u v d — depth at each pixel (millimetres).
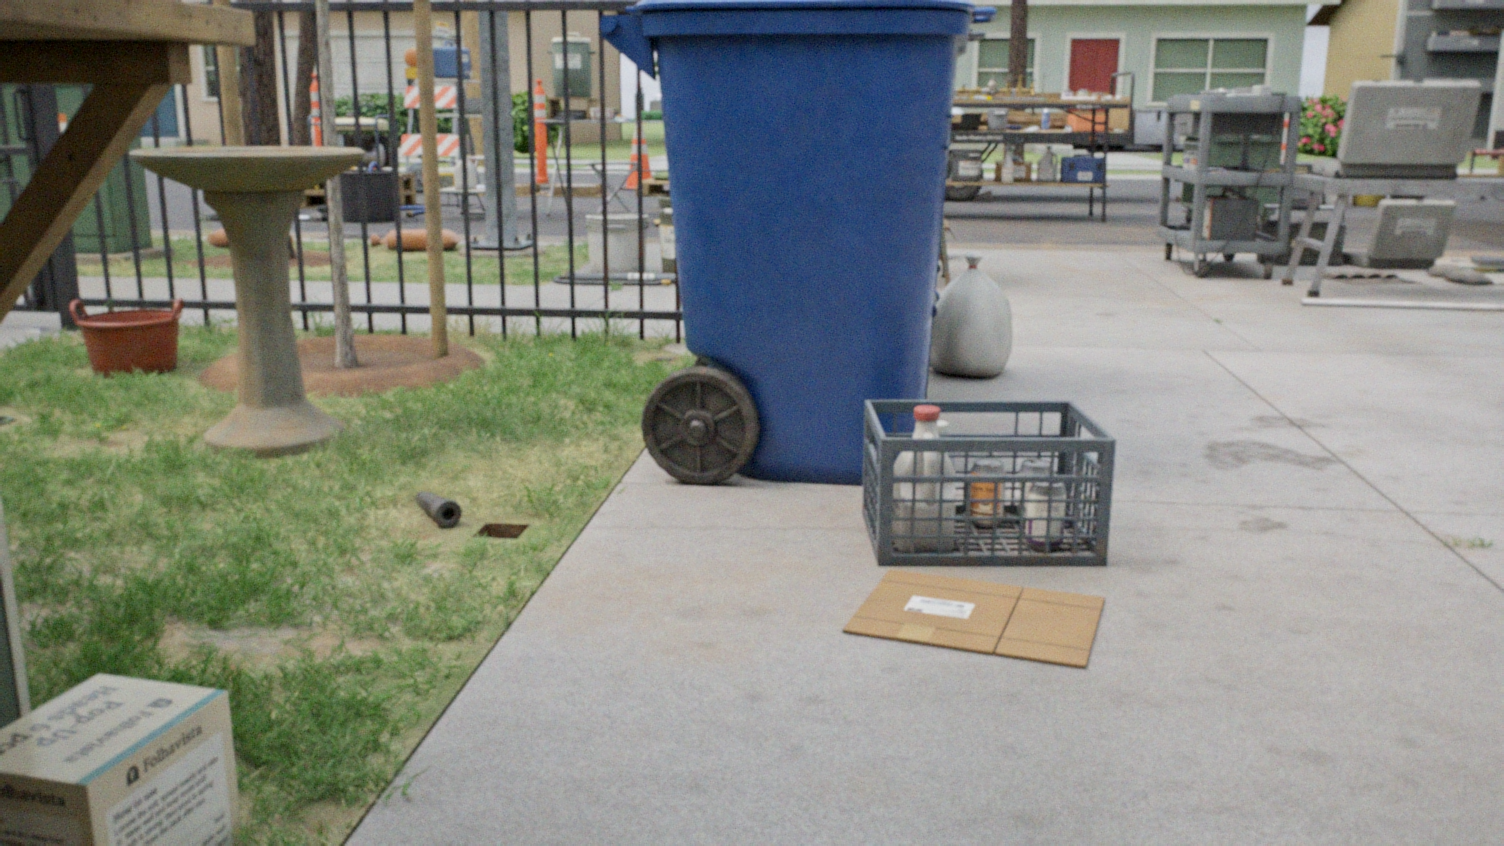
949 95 2514
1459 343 4410
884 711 1686
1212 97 5845
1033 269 6407
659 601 2059
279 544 2271
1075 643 1887
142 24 1052
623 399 3499
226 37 1182
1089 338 4467
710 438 2657
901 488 2250
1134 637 1928
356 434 3087
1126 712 1687
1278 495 2647
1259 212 8433
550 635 1924
